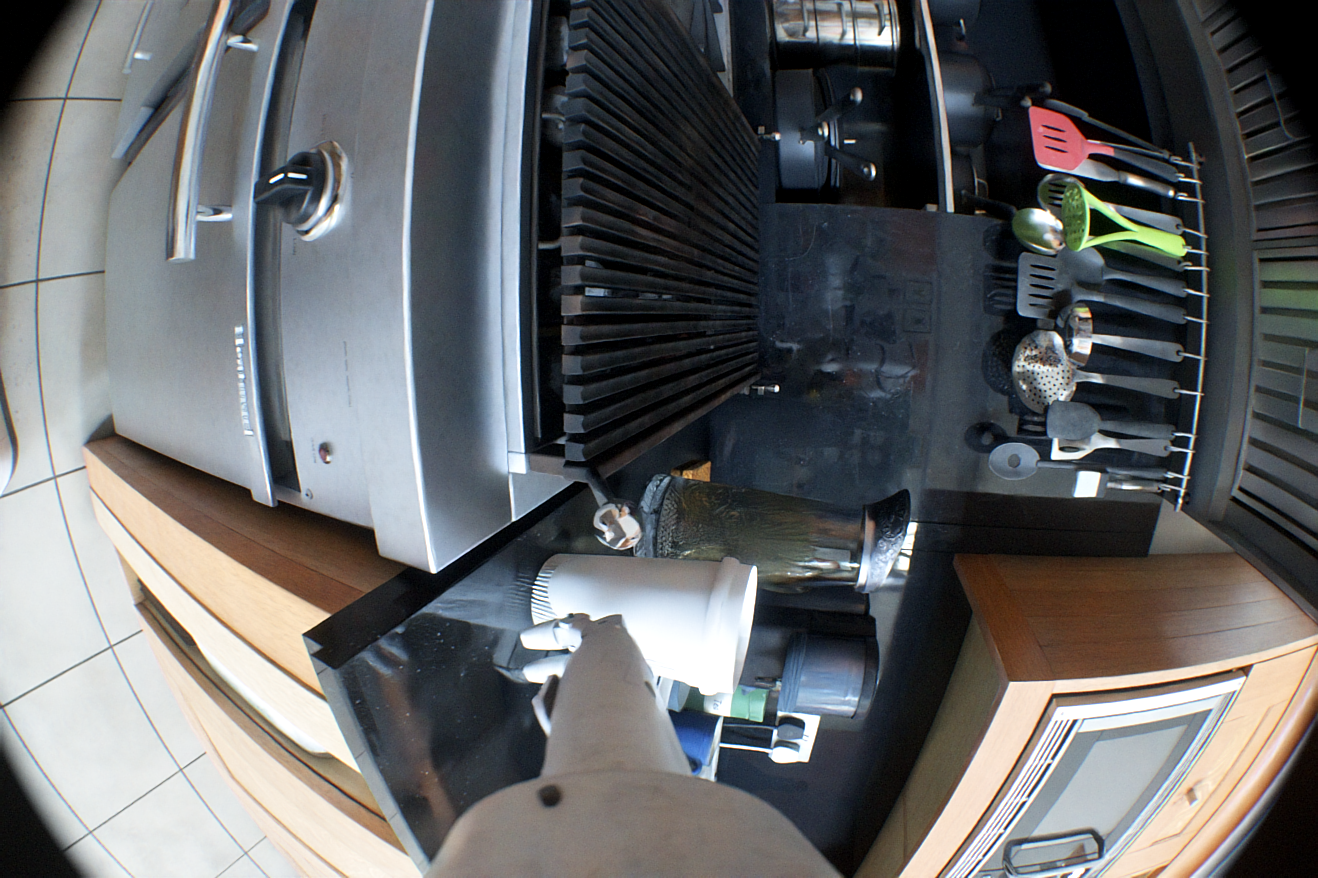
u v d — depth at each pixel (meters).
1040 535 0.670
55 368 0.406
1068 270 0.527
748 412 0.792
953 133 0.721
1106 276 0.500
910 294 0.674
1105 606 0.499
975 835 0.462
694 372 0.440
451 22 0.179
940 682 0.775
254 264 0.270
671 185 0.344
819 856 0.063
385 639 0.196
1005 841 0.442
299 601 0.213
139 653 0.550
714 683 0.274
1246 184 0.291
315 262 0.240
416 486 0.215
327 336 0.247
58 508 0.416
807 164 0.730
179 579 0.308
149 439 0.407
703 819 0.065
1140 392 0.562
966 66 0.630
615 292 0.413
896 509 0.440
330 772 0.333
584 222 0.237
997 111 0.710
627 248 0.285
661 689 0.402
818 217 0.692
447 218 0.211
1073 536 0.648
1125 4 0.368
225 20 0.184
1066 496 0.643
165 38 0.269
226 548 0.249
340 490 0.269
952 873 0.478
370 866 0.350
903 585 0.766
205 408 0.321
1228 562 0.491
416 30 0.167
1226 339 0.394
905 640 0.783
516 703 0.304
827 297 0.715
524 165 0.247
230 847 0.603
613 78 0.245
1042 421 0.639
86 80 0.288
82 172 0.369
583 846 0.061
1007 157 0.829
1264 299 0.312
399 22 0.169
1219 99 0.272
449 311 0.223
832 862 0.952
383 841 0.278
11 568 0.294
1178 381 0.527
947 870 0.490
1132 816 0.360
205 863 0.511
